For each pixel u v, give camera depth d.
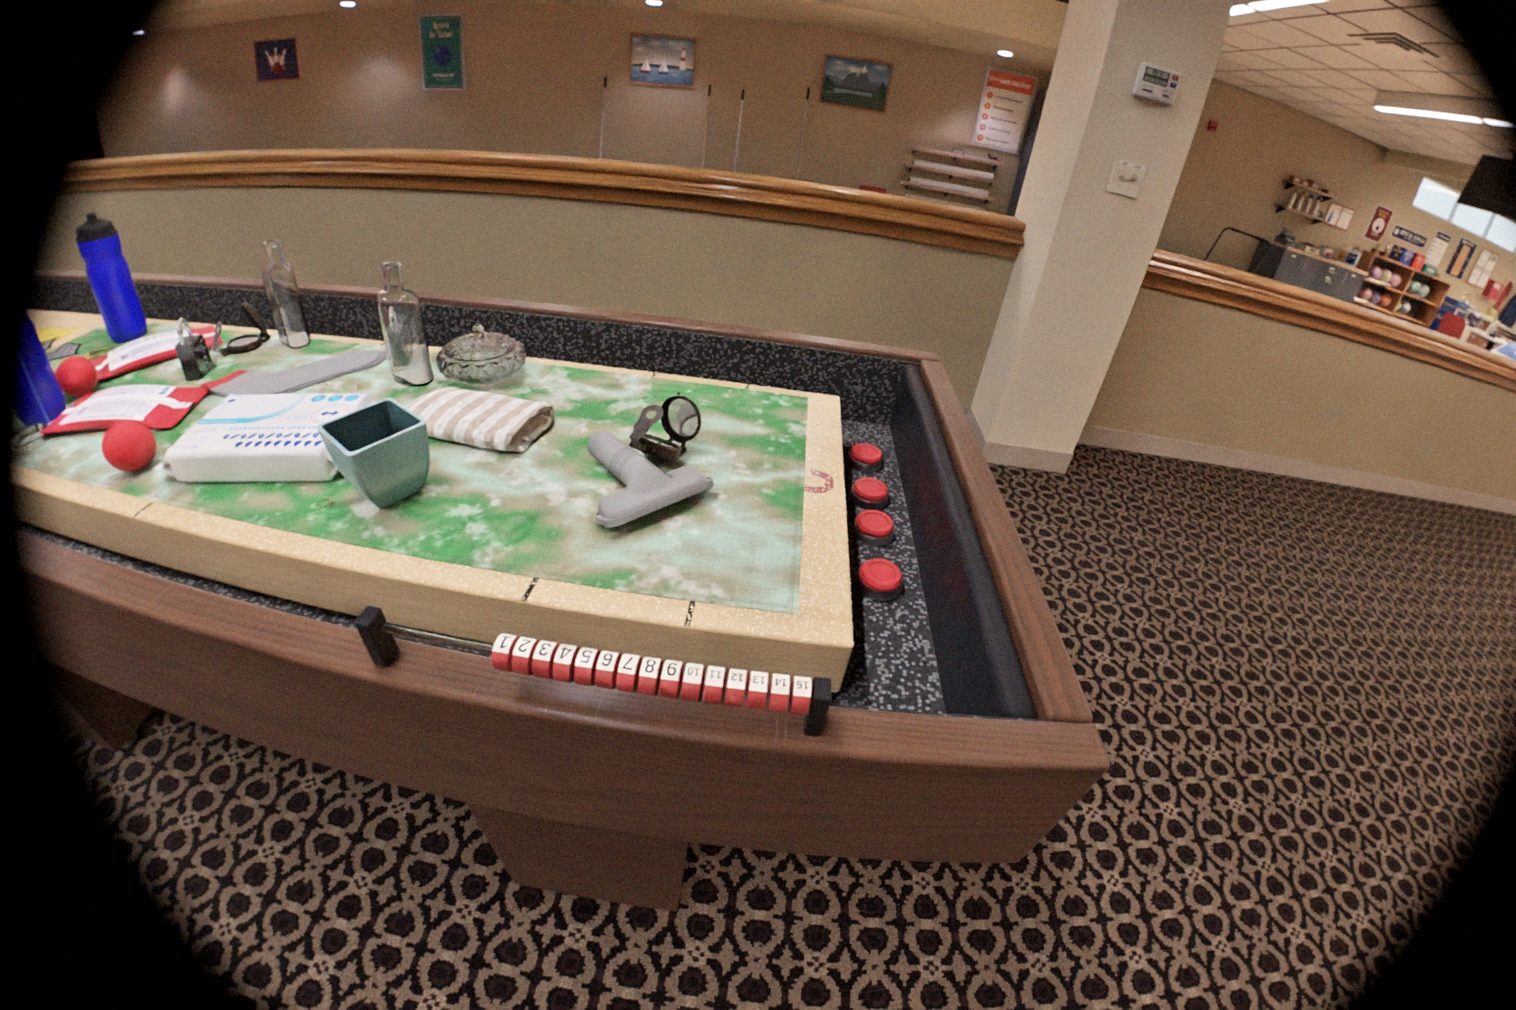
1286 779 1.157
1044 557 1.810
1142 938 0.864
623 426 0.767
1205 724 1.294
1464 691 1.411
